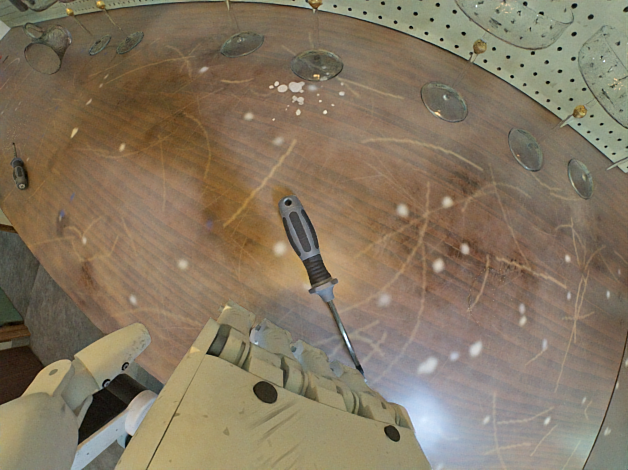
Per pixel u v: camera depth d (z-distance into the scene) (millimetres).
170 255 225
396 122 245
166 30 303
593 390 172
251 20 292
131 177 244
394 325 207
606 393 168
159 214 233
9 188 260
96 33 332
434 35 254
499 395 186
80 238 232
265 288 217
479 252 216
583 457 152
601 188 225
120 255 226
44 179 255
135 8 338
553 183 228
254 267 220
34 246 234
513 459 166
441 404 189
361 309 211
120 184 243
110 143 257
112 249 228
